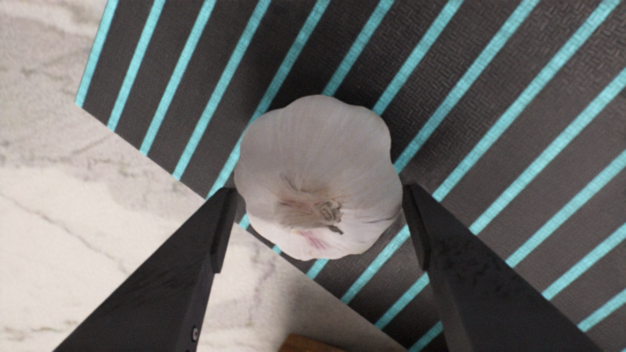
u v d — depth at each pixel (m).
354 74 0.149
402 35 0.140
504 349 0.086
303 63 0.153
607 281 0.149
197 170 0.181
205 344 0.219
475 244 0.115
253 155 0.128
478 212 0.153
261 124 0.132
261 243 0.187
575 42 0.127
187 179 0.185
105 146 0.193
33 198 0.218
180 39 0.163
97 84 0.181
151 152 0.185
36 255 0.232
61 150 0.201
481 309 0.095
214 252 0.117
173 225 0.197
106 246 0.215
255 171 0.128
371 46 0.144
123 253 0.213
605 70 0.127
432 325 0.175
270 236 0.135
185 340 0.095
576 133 0.136
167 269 0.109
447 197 0.155
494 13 0.131
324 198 0.115
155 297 0.100
